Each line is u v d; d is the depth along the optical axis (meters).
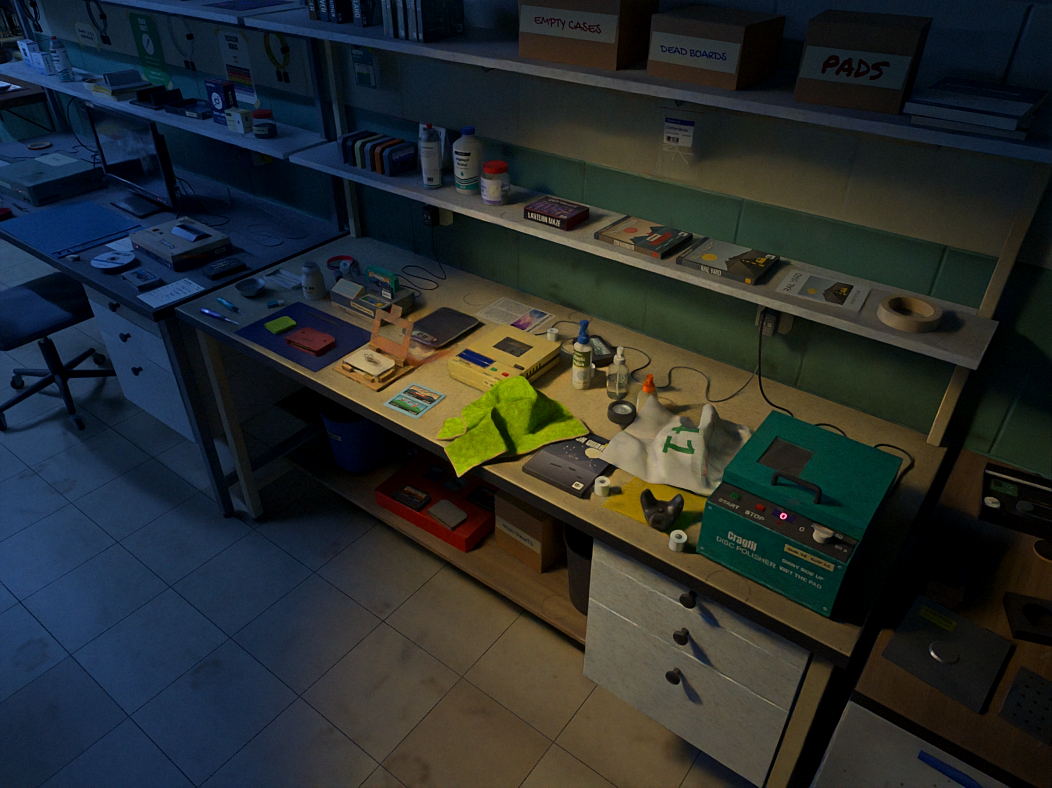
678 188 1.659
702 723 1.474
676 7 1.481
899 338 1.306
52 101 3.270
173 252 2.179
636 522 1.355
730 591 1.226
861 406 1.633
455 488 2.355
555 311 2.000
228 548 2.377
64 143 3.209
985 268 1.359
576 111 1.727
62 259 2.260
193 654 2.057
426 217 2.092
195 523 2.468
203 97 2.609
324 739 1.857
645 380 1.731
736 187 1.577
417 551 2.368
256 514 2.454
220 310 2.002
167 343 2.104
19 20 3.149
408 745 1.845
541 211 1.706
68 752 1.829
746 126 1.504
